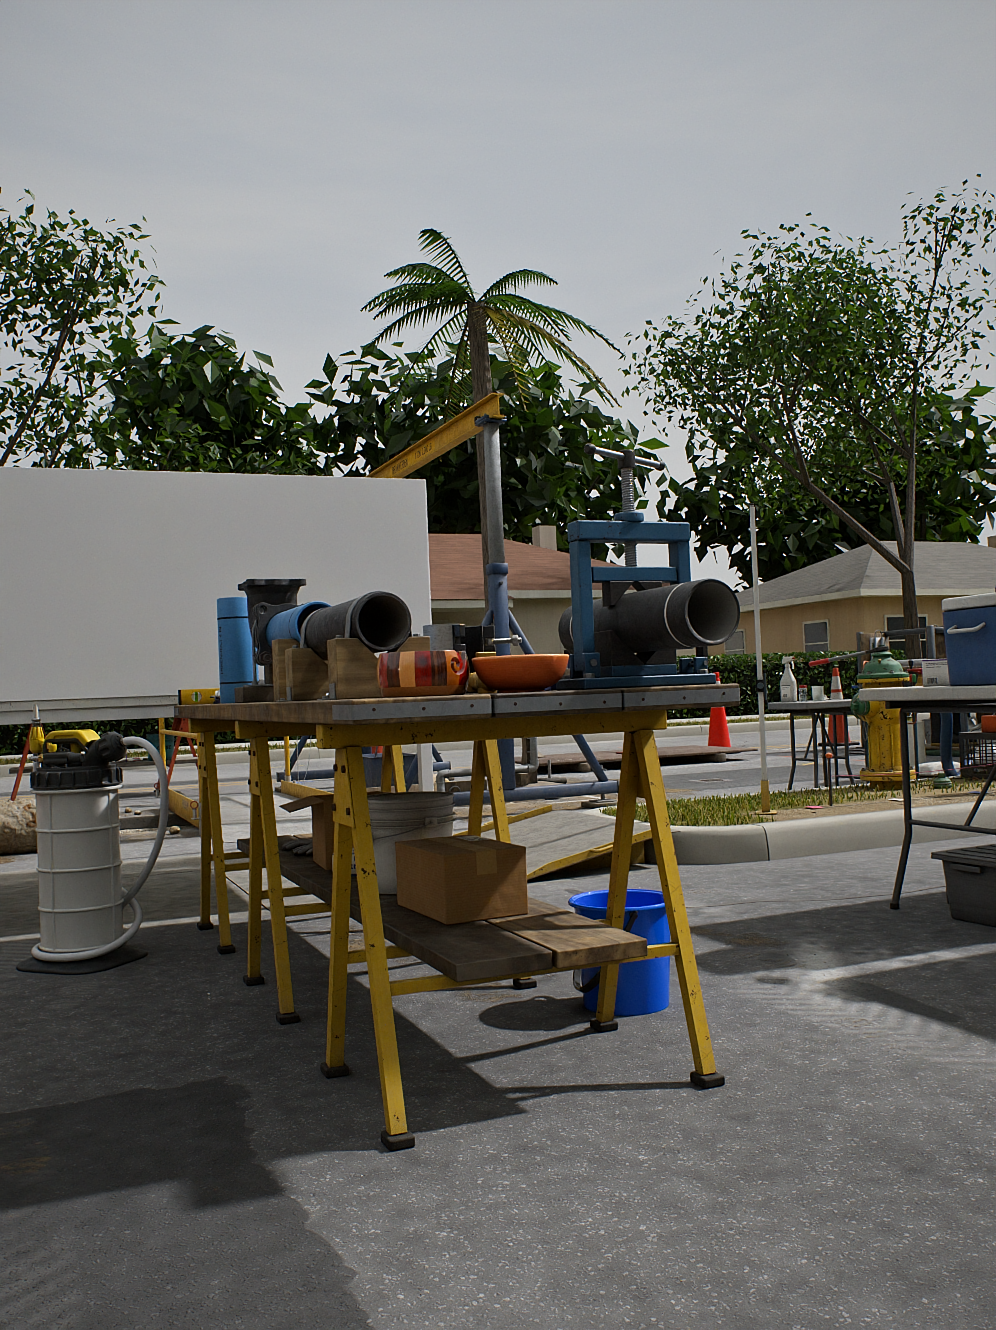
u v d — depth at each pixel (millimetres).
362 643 2350
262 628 3240
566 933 2361
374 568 4587
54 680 4127
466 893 2515
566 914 2560
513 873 2566
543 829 5754
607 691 2194
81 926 3572
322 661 2725
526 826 5924
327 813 3369
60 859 3570
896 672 6661
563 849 5216
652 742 2512
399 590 4623
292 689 2698
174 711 4181
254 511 4417
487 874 2538
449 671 2182
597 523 2317
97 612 4190
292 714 2428
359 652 2347
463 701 2082
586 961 2229
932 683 3868
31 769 9894
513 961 2178
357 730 2277
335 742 2259
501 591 7518
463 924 2496
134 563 4244
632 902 3058
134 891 3754
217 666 4344
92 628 4181
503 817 3272
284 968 2927
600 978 2712
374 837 2927
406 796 3133
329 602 4514
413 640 2392
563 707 2156
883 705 6667
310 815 7409
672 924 2406
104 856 3625
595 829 5485
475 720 2373
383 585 4598
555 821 5887
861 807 5806
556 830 5661
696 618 2249
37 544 4121
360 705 2008
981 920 3671
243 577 4392
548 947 2245
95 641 4184
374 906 2180
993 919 3628
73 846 3573
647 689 2229
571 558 2330
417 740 2324
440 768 10745
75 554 4168
